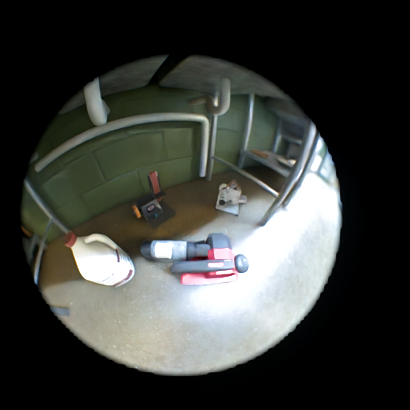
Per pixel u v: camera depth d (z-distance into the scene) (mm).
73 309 186
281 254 351
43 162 155
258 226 481
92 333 140
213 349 147
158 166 601
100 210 583
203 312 256
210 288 315
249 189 716
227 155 785
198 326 221
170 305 280
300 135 521
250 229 473
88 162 364
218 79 135
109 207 609
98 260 208
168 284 335
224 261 250
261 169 1039
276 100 278
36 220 268
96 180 452
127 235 487
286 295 215
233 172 917
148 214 500
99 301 257
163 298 298
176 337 194
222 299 281
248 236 448
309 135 101
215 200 634
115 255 267
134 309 261
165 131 463
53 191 304
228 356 111
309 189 805
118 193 584
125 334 182
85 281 303
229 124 563
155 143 490
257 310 220
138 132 405
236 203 537
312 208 540
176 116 363
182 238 469
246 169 993
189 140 562
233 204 585
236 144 732
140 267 380
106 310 237
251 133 695
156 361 113
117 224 538
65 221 451
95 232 501
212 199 641
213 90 234
